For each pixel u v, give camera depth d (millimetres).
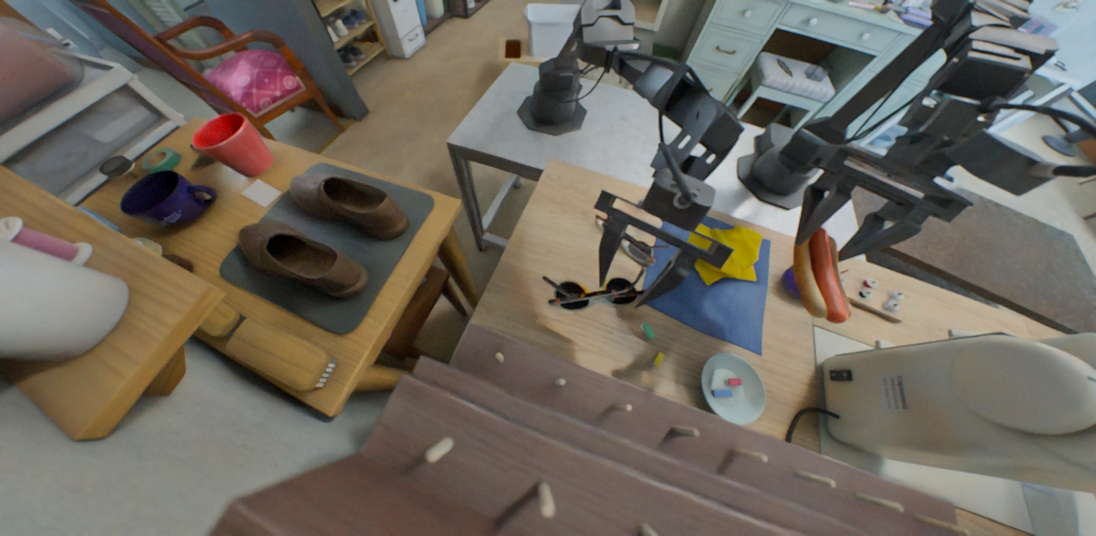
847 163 1067
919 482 334
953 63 216
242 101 1234
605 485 127
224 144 465
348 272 391
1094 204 1645
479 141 750
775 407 380
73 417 154
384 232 459
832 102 1408
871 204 966
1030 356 191
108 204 514
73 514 114
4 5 554
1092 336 180
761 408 360
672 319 439
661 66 274
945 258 863
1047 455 183
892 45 1127
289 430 301
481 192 1502
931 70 1133
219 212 507
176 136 611
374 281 443
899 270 1154
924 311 451
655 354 414
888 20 1069
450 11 2417
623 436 208
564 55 574
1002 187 175
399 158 1613
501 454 132
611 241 303
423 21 2250
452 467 129
